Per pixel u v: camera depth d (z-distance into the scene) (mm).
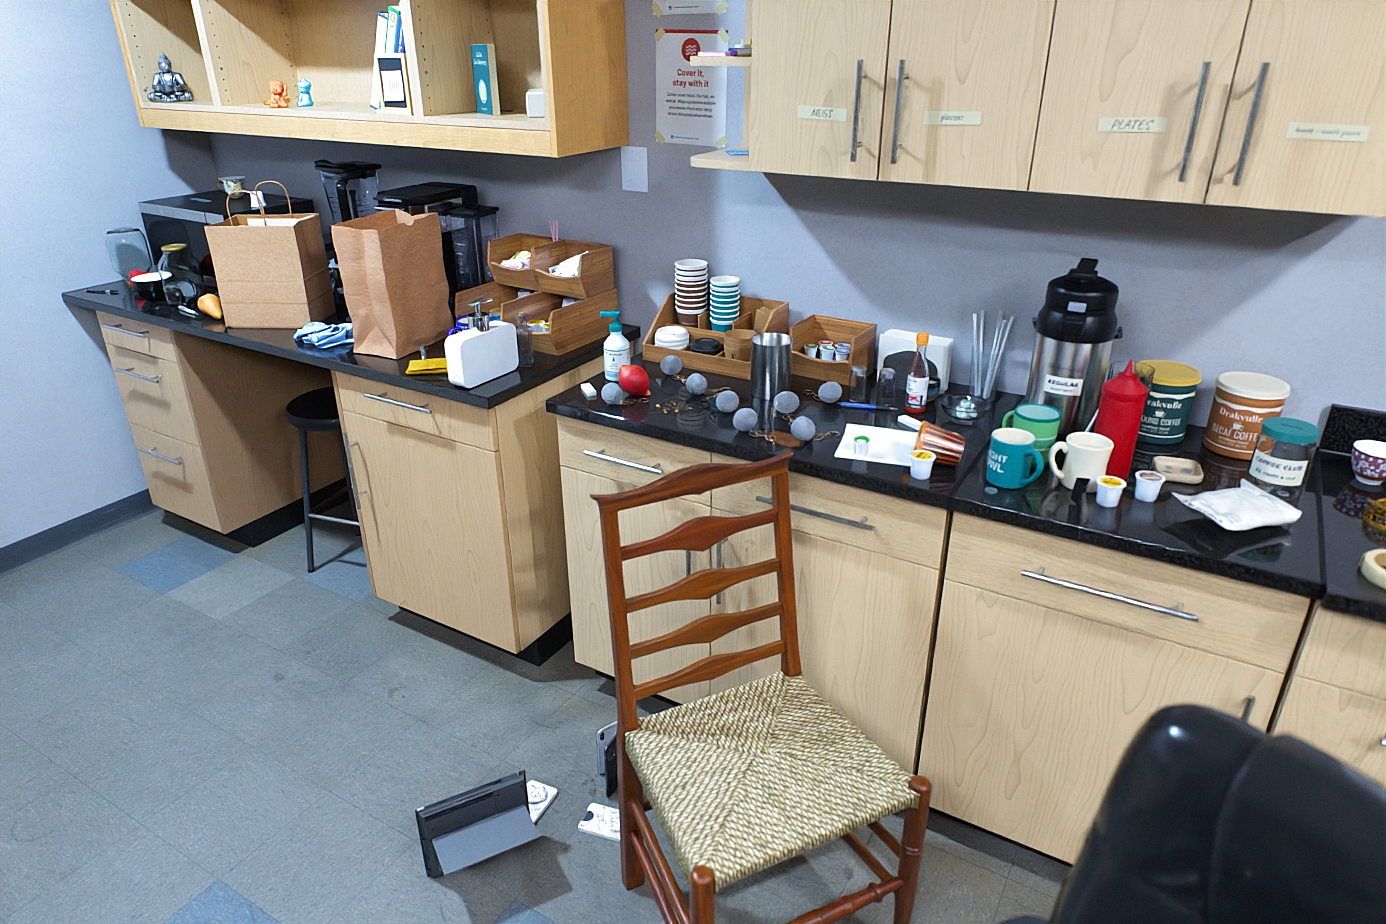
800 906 1965
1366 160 1450
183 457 3191
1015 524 1689
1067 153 1669
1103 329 1806
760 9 1865
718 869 1489
